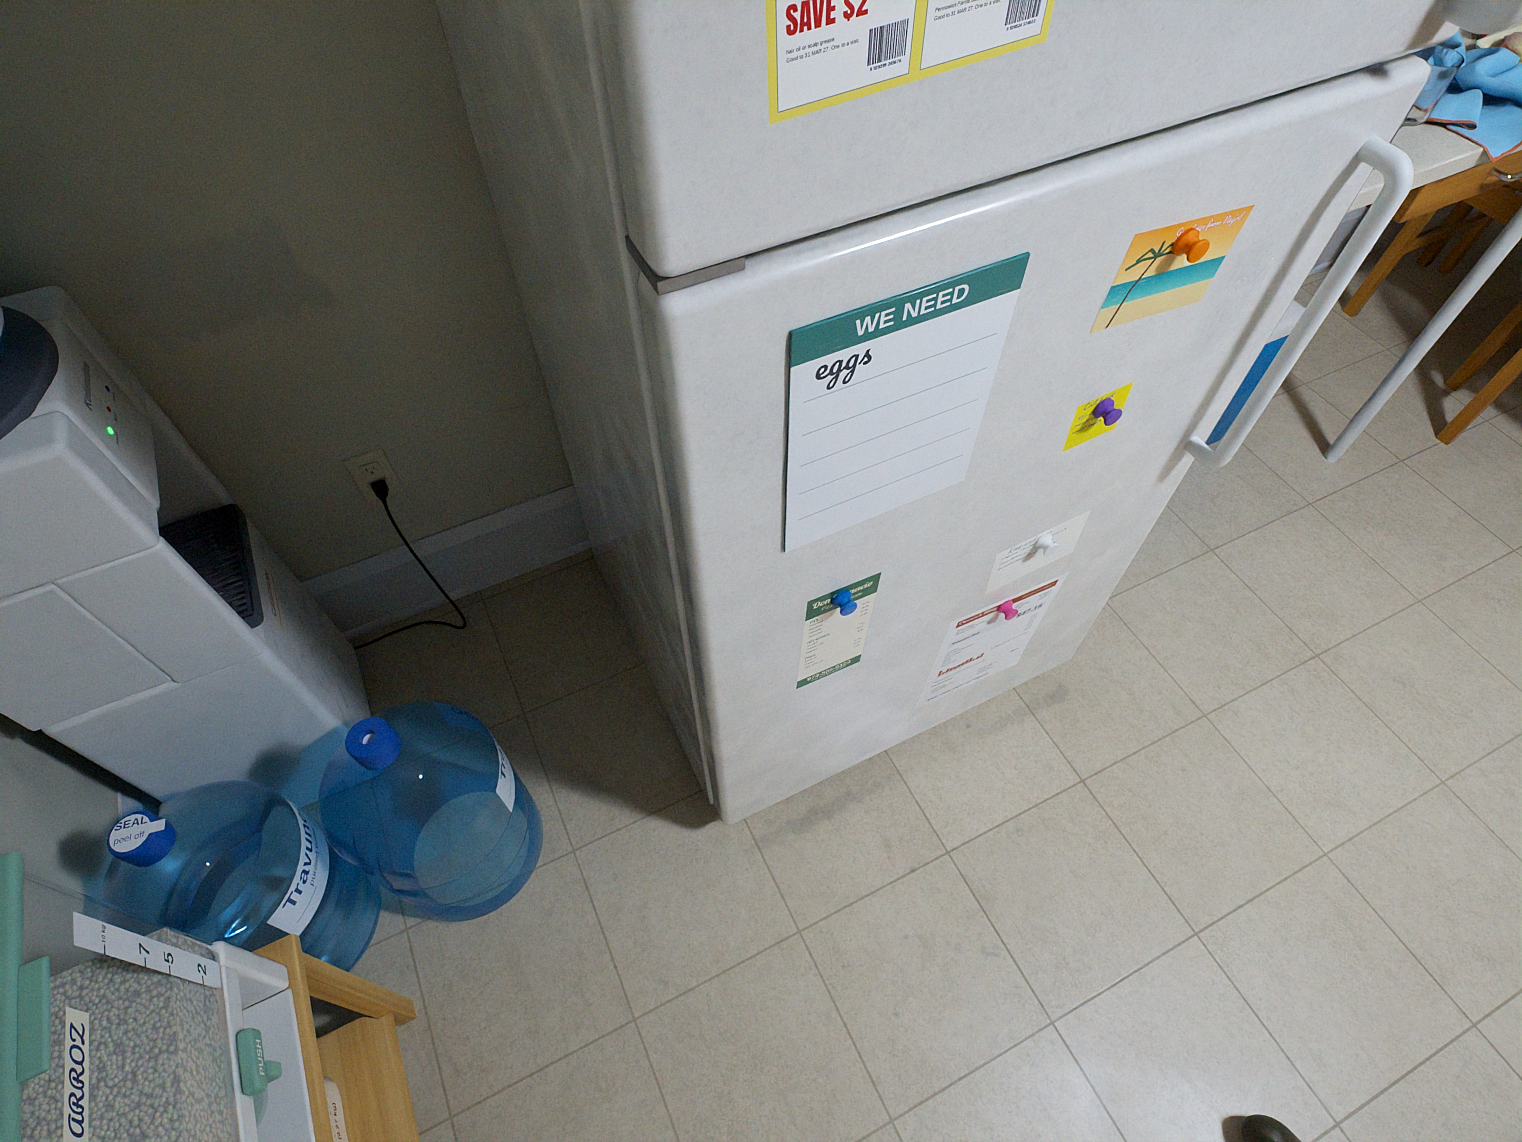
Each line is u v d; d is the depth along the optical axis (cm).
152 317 115.8
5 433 87.0
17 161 96.8
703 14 43.5
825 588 96.4
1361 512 196.6
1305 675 172.4
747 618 93.5
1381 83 73.6
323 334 128.5
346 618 175.1
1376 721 166.4
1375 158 77.9
